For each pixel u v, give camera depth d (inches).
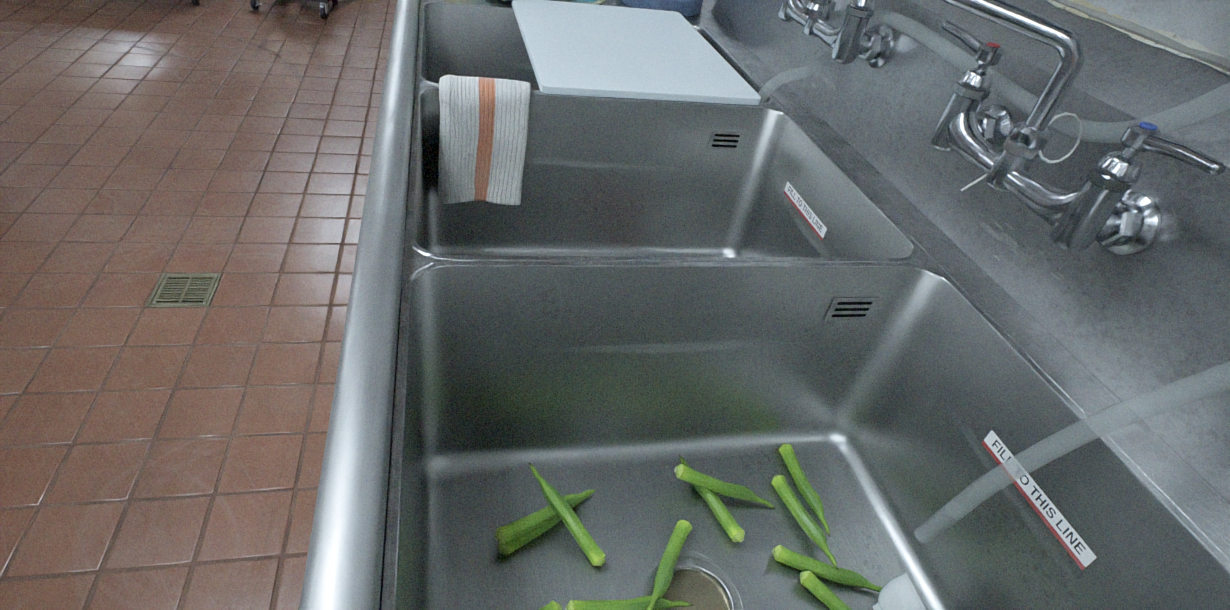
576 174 45.15
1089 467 23.54
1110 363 25.33
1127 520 22.25
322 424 62.70
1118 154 22.41
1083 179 26.28
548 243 48.36
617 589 29.39
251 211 88.57
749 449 36.51
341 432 17.51
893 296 31.63
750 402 35.03
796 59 47.38
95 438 58.33
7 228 79.23
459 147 41.14
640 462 34.94
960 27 29.17
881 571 31.74
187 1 149.67
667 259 28.44
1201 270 22.23
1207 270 22.06
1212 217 21.89
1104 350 25.55
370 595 14.45
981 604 28.42
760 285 29.68
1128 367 24.66
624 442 35.12
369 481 16.50
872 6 36.03
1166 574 21.06
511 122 41.04
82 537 51.30
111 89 110.97
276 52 132.88
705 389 33.70
